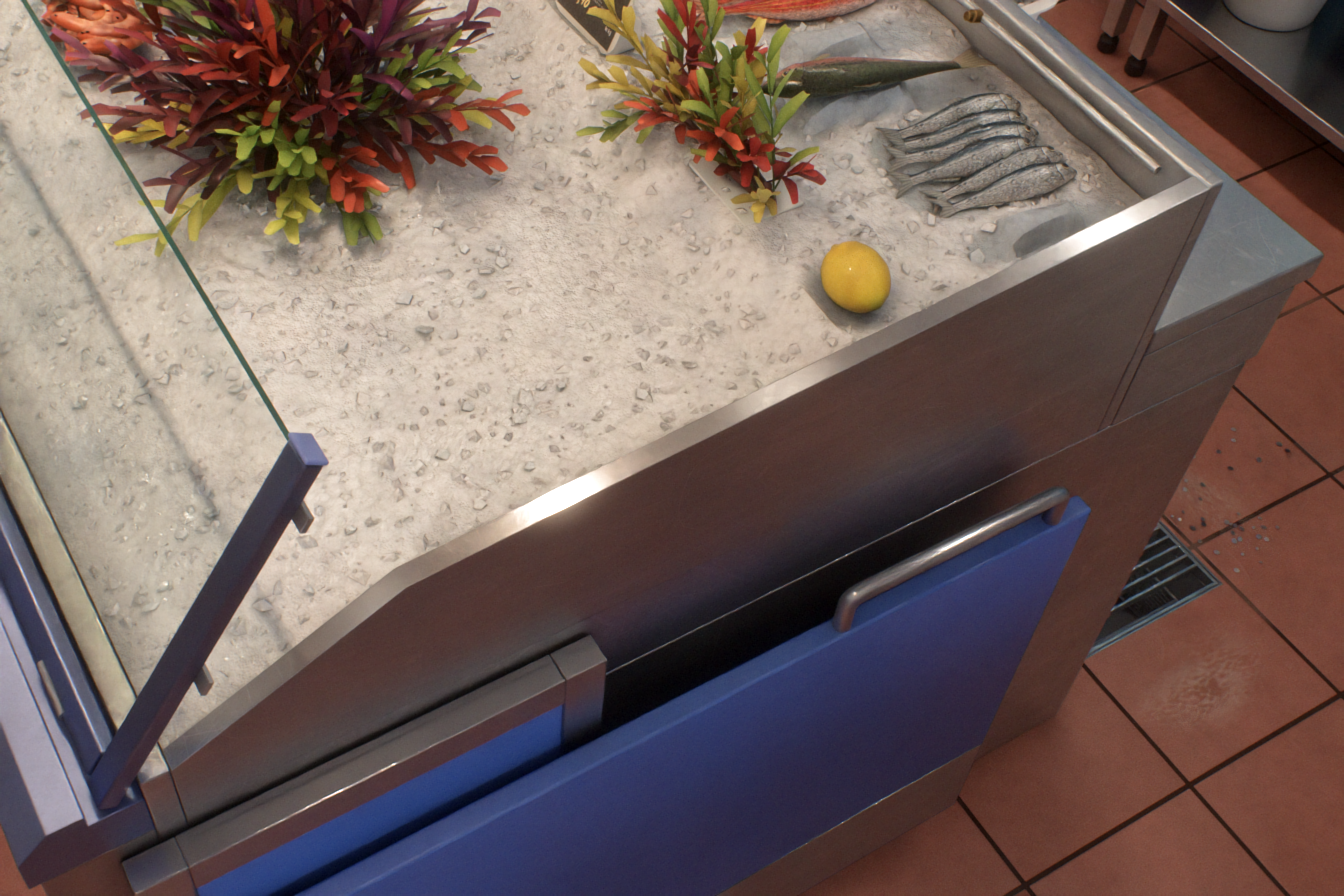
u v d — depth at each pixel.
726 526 1.343
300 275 1.366
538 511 1.180
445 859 1.348
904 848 2.159
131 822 1.163
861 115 1.496
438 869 1.355
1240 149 3.149
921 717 1.777
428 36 1.440
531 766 1.397
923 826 2.181
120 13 1.515
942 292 1.365
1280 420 2.704
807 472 1.354
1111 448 1.692
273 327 1.326
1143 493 1.845
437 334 1.337
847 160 1.458
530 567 1.215
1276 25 3.054
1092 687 2.342
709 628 1.468
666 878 1.690
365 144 1.424
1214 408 1.772
